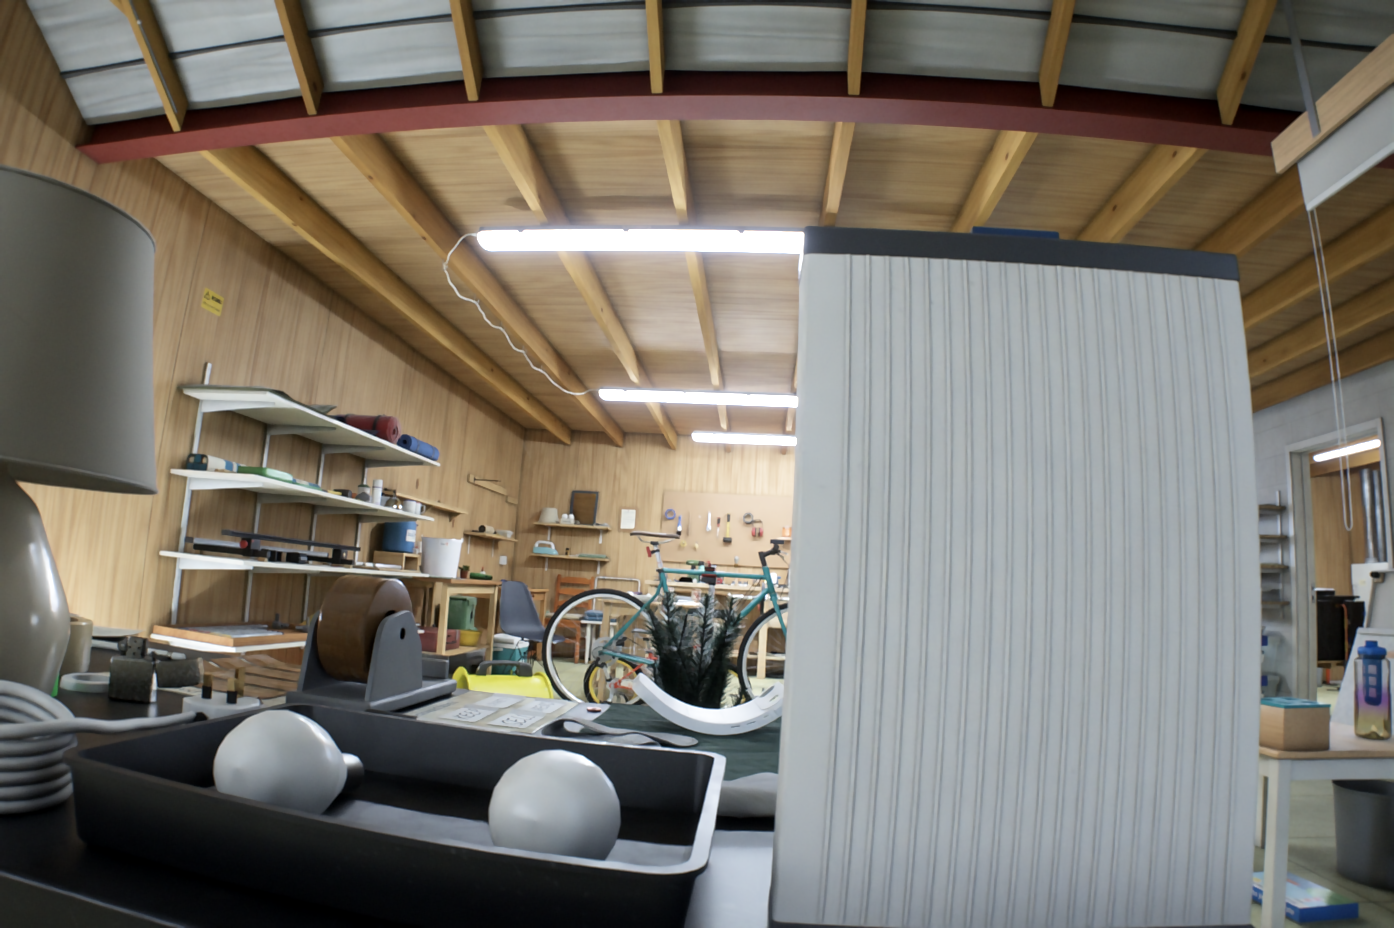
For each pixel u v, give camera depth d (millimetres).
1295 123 1711
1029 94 2174
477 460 7190
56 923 227
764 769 549
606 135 2774
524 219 3504
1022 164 2712
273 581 4031
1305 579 4775
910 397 289
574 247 3205
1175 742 255
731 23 2141
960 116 2195
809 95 2181
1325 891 1734
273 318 3934
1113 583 269
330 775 329
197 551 3315
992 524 278
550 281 4258
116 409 430
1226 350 279
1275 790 1616
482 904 244
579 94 2333
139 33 2183
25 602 401
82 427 400
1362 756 1587
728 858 357
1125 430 278
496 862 244
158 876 255
